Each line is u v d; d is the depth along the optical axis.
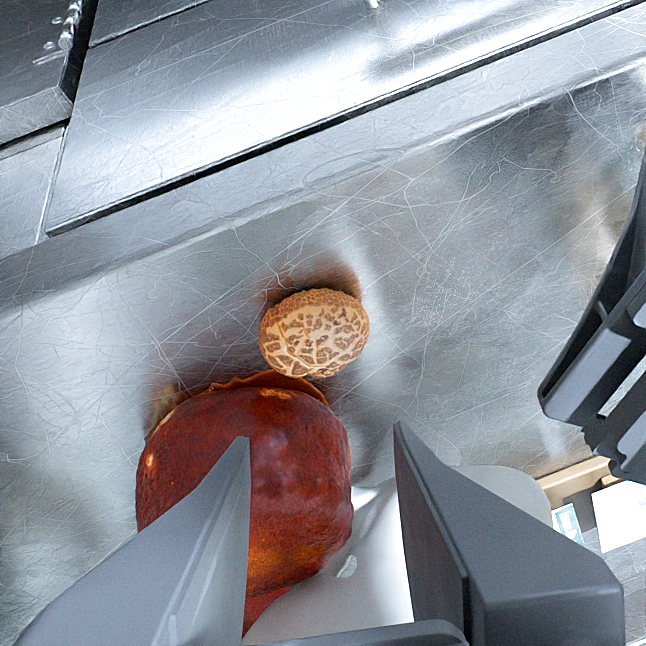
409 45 0.328
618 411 0.235
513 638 0.101
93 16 0.490
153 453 0.310
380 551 0.321
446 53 0.315
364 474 0.401
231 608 0.139
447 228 0.305
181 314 0.295
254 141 0.307
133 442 0.335
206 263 0.283
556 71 0.285
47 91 0.399
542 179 0.302
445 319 0.339
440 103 0.290
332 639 0.094
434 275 0.320
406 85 0.306
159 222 0.284
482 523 0.123
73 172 0.329
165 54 0.390
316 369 0.303
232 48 0.373
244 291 0.296
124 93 0.370
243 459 0.158
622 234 0.271
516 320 0.354
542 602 0.102
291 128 0.306
